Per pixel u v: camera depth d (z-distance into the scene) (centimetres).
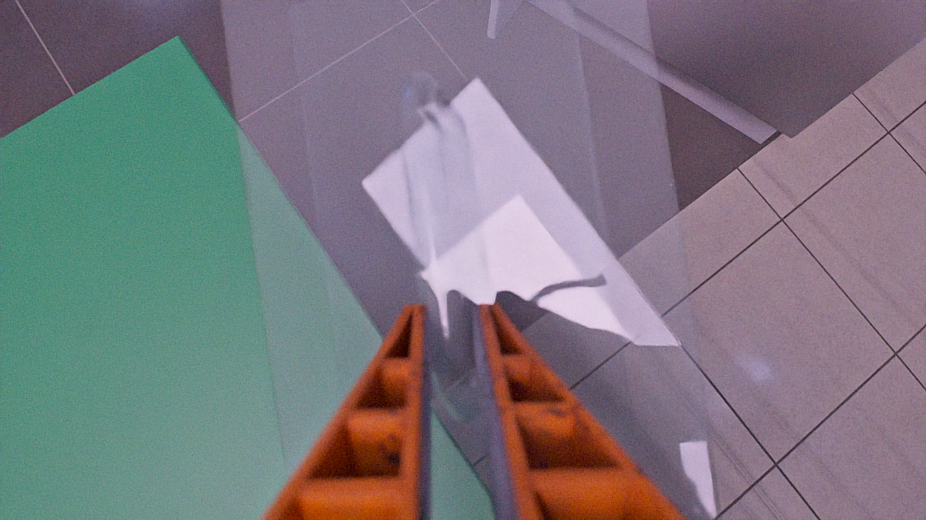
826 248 106.9
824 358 102.0
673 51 92.4
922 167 111.7
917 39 66.8
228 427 27.6
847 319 103.9
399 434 8.6
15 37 110.2
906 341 103.4
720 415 99.0
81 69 109.1
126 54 110.2
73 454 26.9
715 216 107.4
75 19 111.6
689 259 105.2
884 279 105.9
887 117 113.9
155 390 27.8
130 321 28.5
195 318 28.7
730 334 102.3
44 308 28.5
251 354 28.4
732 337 102.2
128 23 111.8
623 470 7.3
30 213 29.6
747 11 77.9
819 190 109.7
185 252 29.4
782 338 102.5
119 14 112.2
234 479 27.0
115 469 26.9
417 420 8.4
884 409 100.3
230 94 109.1
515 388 10.3
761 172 109.9
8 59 109.0
